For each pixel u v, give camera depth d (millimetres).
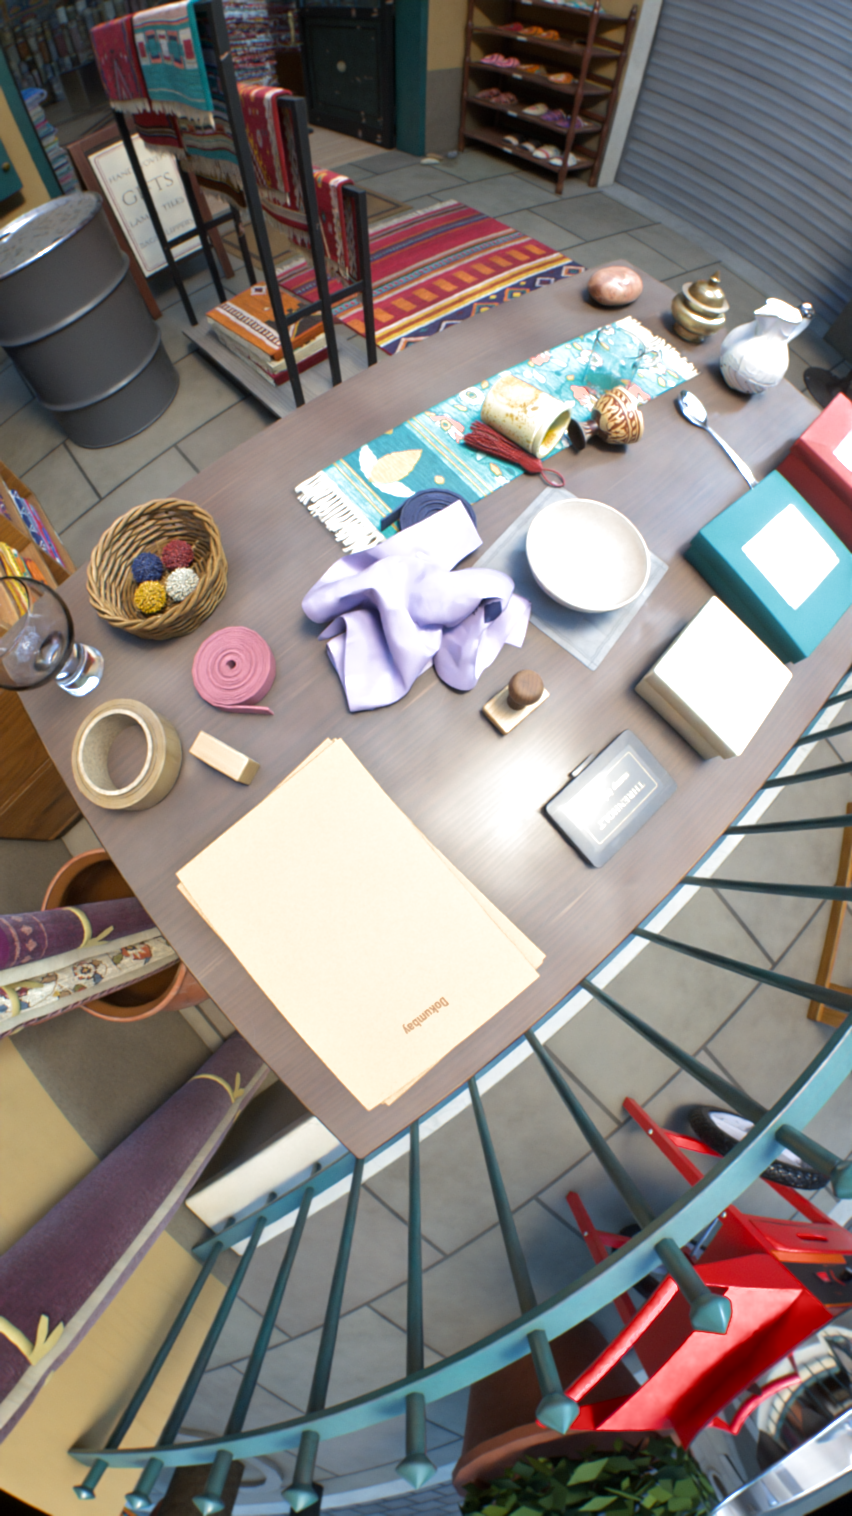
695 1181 750
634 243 1830
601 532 533
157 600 515
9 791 895
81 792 458
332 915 448
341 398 604
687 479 592
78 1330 257
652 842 502
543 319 648
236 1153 777
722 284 1794
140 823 494
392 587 457
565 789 494
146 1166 540
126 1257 393
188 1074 999
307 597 479
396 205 1832
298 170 739
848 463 504
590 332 641
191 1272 551
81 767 456
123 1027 936
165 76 463
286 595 545
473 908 452
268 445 587
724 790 514
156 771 462
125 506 1451
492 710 505
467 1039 461
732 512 523
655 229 1880
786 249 1666
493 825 502
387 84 1578
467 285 1686
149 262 1439
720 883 608
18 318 926
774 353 539
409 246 1746
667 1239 229
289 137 663
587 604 527
